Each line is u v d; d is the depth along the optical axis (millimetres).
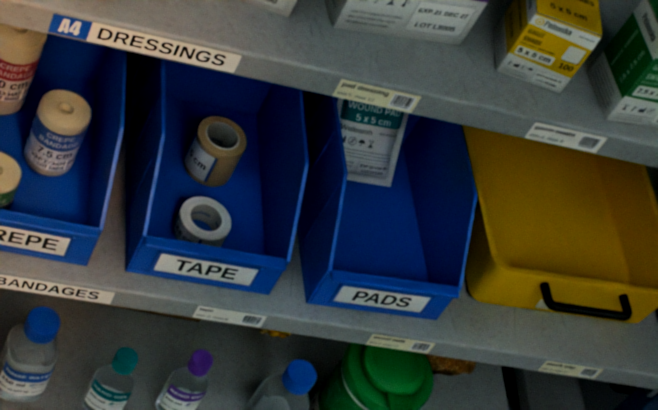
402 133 1529
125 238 1361
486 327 1475
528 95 1186
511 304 1498
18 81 1351
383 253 1477
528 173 1645
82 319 1696
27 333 1513
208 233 1366
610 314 1472
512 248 1557
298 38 1116
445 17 1156
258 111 1524
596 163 1699
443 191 1476
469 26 1173
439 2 1139
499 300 1488
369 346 1631
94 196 1341
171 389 1617
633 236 1607
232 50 1079
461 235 1422
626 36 1187
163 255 1320
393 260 1477
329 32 1135
